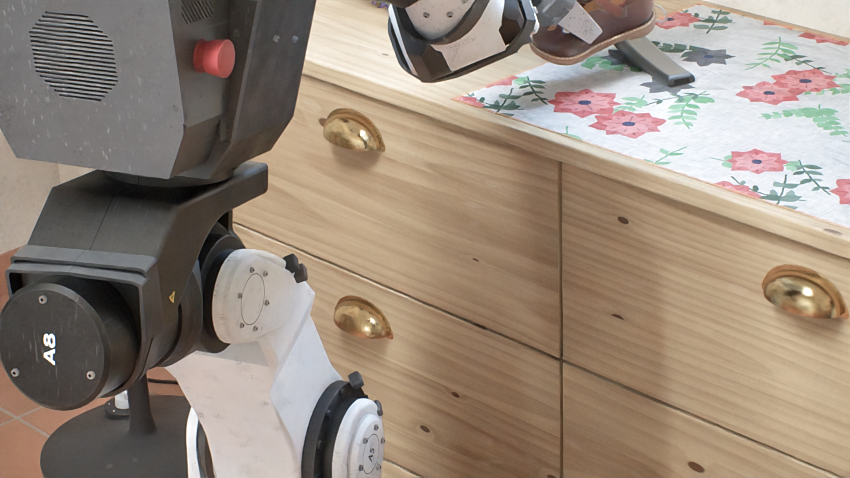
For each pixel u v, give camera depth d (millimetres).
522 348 2454
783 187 2160
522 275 2414
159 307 1850
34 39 1801
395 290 2594
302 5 1909
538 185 2348
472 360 2526
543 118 2351
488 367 2509
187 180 1923
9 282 1866
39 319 1820
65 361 1820
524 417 2491
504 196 2394
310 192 2647
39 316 1819
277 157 2673
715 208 2157
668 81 2421
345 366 2710
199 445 2274
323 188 2626
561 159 2294
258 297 1986
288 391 2162
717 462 2286
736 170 2203
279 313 2034
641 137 2292
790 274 2115
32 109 1839
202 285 1944
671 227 2224
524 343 2450
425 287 2545
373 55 2555
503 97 2413
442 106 2404
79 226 1878
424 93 2435
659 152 2253
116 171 1837
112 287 1841
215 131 1854
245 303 1962
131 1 1743
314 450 2211
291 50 1919
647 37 2578
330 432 2226
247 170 1989
